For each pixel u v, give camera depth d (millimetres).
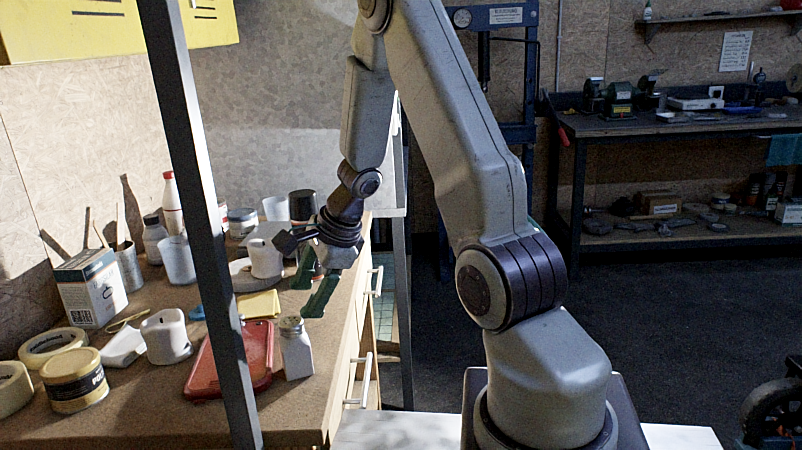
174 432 755
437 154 481
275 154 1688
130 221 1369
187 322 1045
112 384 869
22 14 633
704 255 3262
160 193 1533
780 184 3312
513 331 430
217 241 602
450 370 2327
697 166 3405
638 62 3180
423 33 470
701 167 3407
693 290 2864
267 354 896
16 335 975
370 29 527
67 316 1034
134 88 1416
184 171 563
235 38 1377
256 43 1567
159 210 1523
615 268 3164
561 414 408
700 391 2107
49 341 990
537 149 3385
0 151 957
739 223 3090
